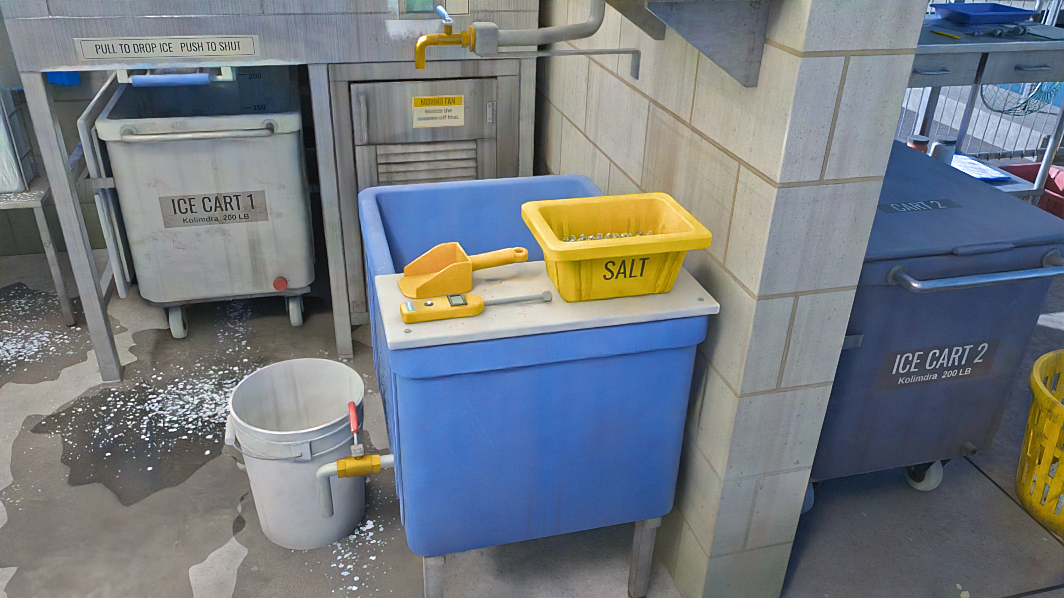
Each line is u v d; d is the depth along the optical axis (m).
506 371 1.405
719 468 1.593
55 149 2.155
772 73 1.272
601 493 1.604
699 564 1.732
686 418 1.721
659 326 1.430
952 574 1.933
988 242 1.664
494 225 2.042
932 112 4.025
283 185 2.485
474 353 1.356
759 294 1.389
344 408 2.039
